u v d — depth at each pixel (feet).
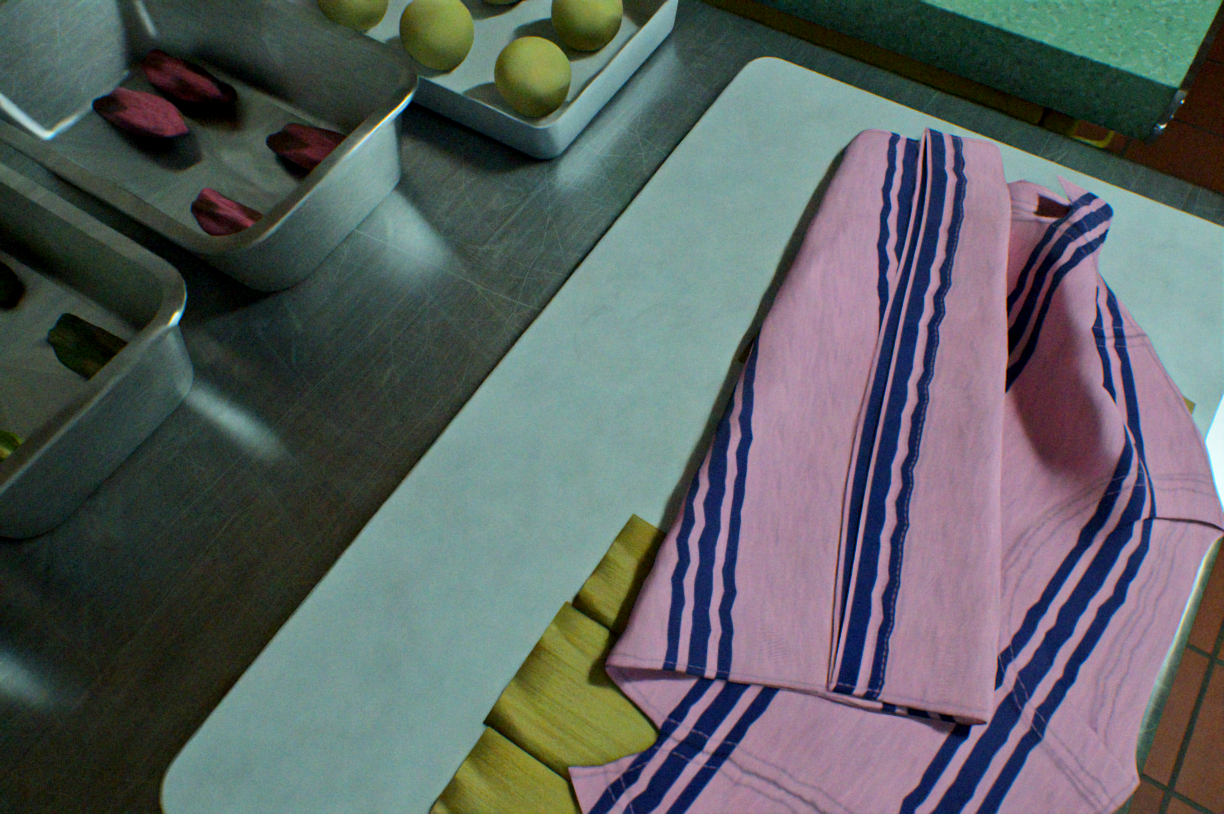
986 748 1.083
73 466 1.265
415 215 1.598
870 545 1.201
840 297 1.383
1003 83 1.692
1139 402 1.299
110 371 1.201
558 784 1.085
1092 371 1.228
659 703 1.121
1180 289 1.410
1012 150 1.569
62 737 1.175
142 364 1.271
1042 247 1.375
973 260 1.402
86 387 1.190
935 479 1.239
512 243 1.558
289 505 1.328
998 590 1.160
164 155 1.689
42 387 1.441
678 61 1.769
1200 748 3.781
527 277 1.520
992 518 1.203
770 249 1.483
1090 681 1.119
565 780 1.088
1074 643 1.144
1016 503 1.237
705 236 1.502
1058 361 1.276
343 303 1.508
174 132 1.658
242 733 1.134
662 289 1.451
